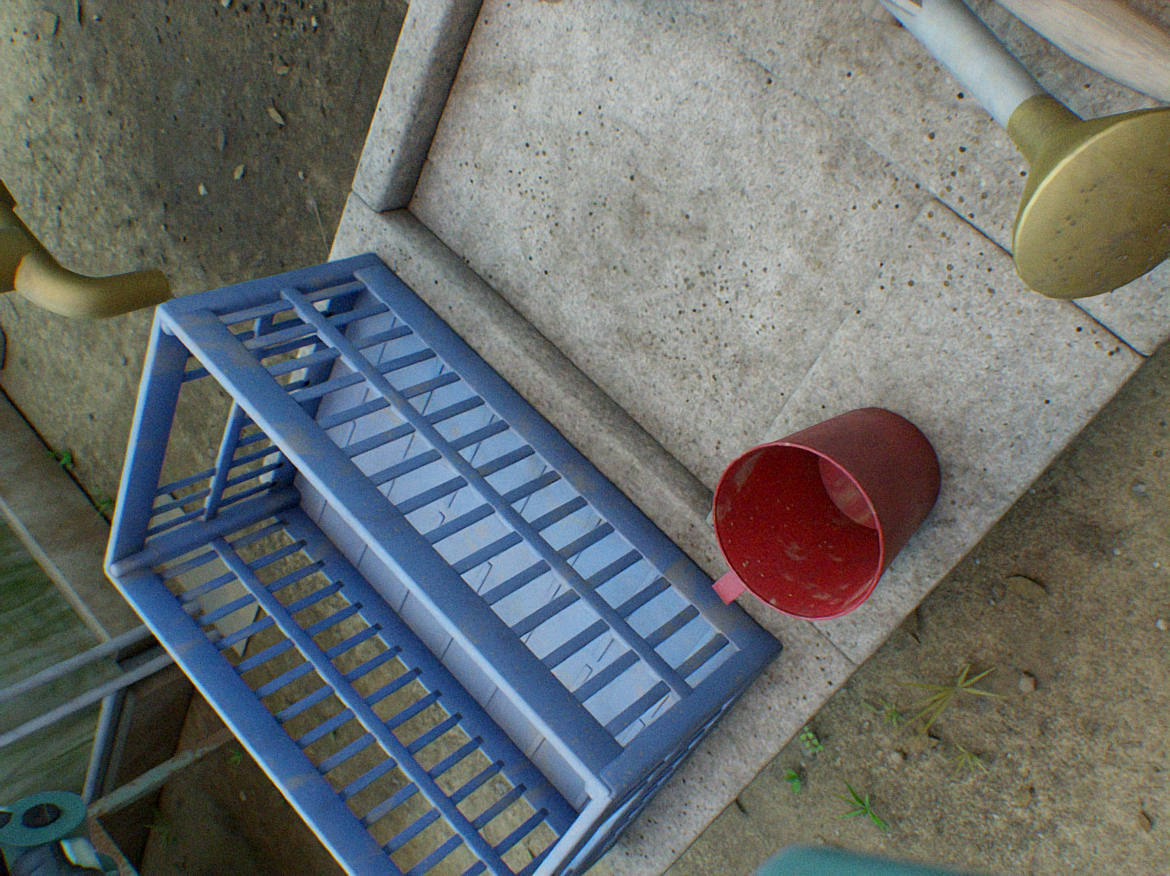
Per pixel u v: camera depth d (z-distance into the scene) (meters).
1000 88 0.455
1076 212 0.393
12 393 2.615
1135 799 1.211
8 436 2.537
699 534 0.879
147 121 1.948
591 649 0.985
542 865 0.765
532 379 0.938
